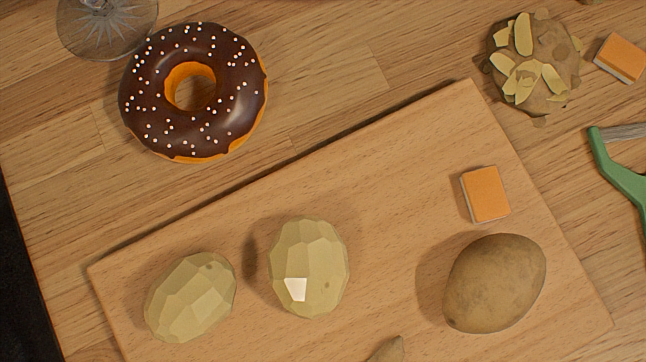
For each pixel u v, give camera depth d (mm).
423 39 463
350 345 398
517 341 396
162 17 471
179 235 416
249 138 448
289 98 455
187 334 365
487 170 408
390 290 405
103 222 437
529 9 467
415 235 413
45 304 422
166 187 442
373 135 428
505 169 421
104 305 407
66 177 445
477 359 394
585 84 453
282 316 403
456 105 432
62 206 440
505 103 451
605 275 422
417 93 454
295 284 366
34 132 453
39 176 445
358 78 457
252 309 404
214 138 411
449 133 428
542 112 441
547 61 437
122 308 406
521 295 361
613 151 441
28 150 450
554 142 444
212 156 419
